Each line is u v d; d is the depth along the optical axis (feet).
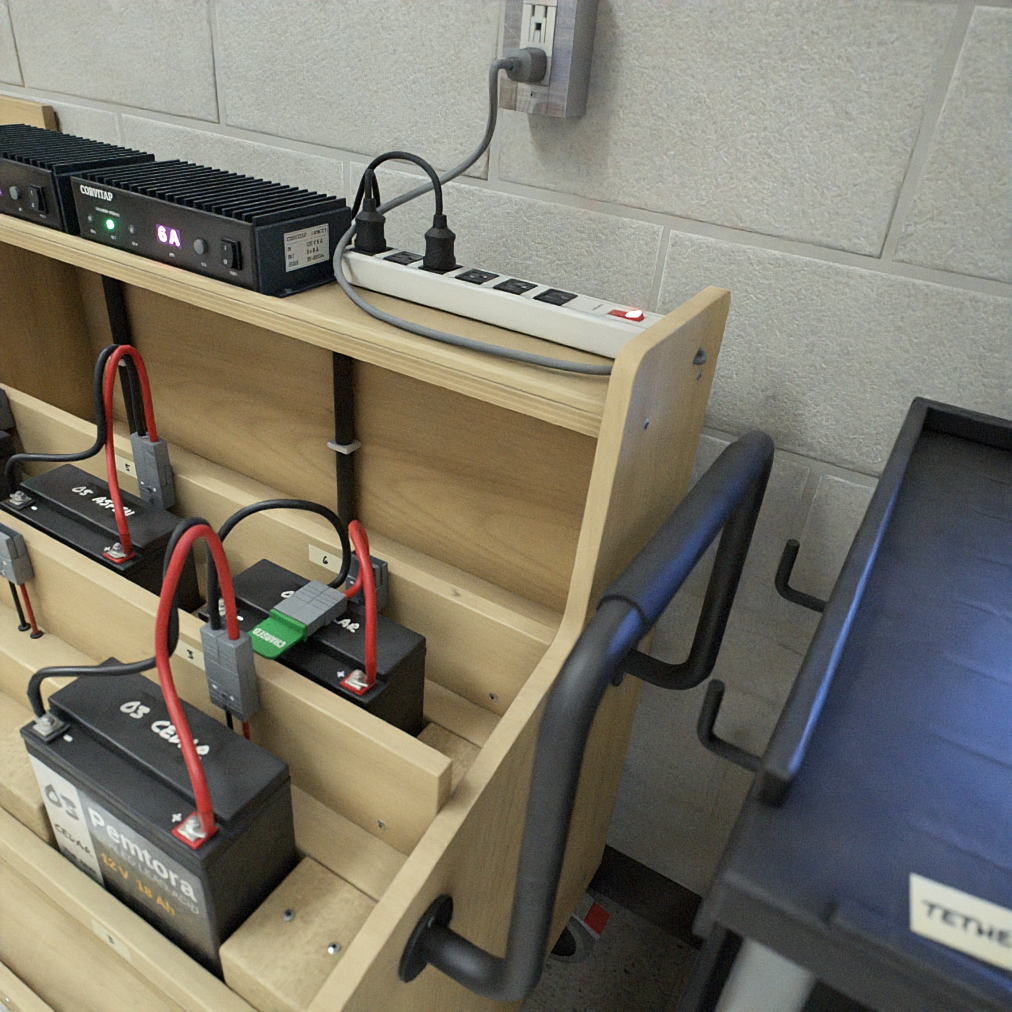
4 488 2.944
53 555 2.297
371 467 3.365
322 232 2.595
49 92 3.834
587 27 2.400
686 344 2.091
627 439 1.924
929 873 1.029
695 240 2.559
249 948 1.755
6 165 2.817
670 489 2.470
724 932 2.070
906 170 2.194
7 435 2.895
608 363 2.245
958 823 1.098
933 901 0.994
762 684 3.139
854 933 0.932
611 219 2.672
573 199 2.717
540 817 1.371
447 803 1.842
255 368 3.480
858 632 1.427
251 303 2.408
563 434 2.799
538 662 2.194
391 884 1.721
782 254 2.446
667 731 3.499
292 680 1.962
